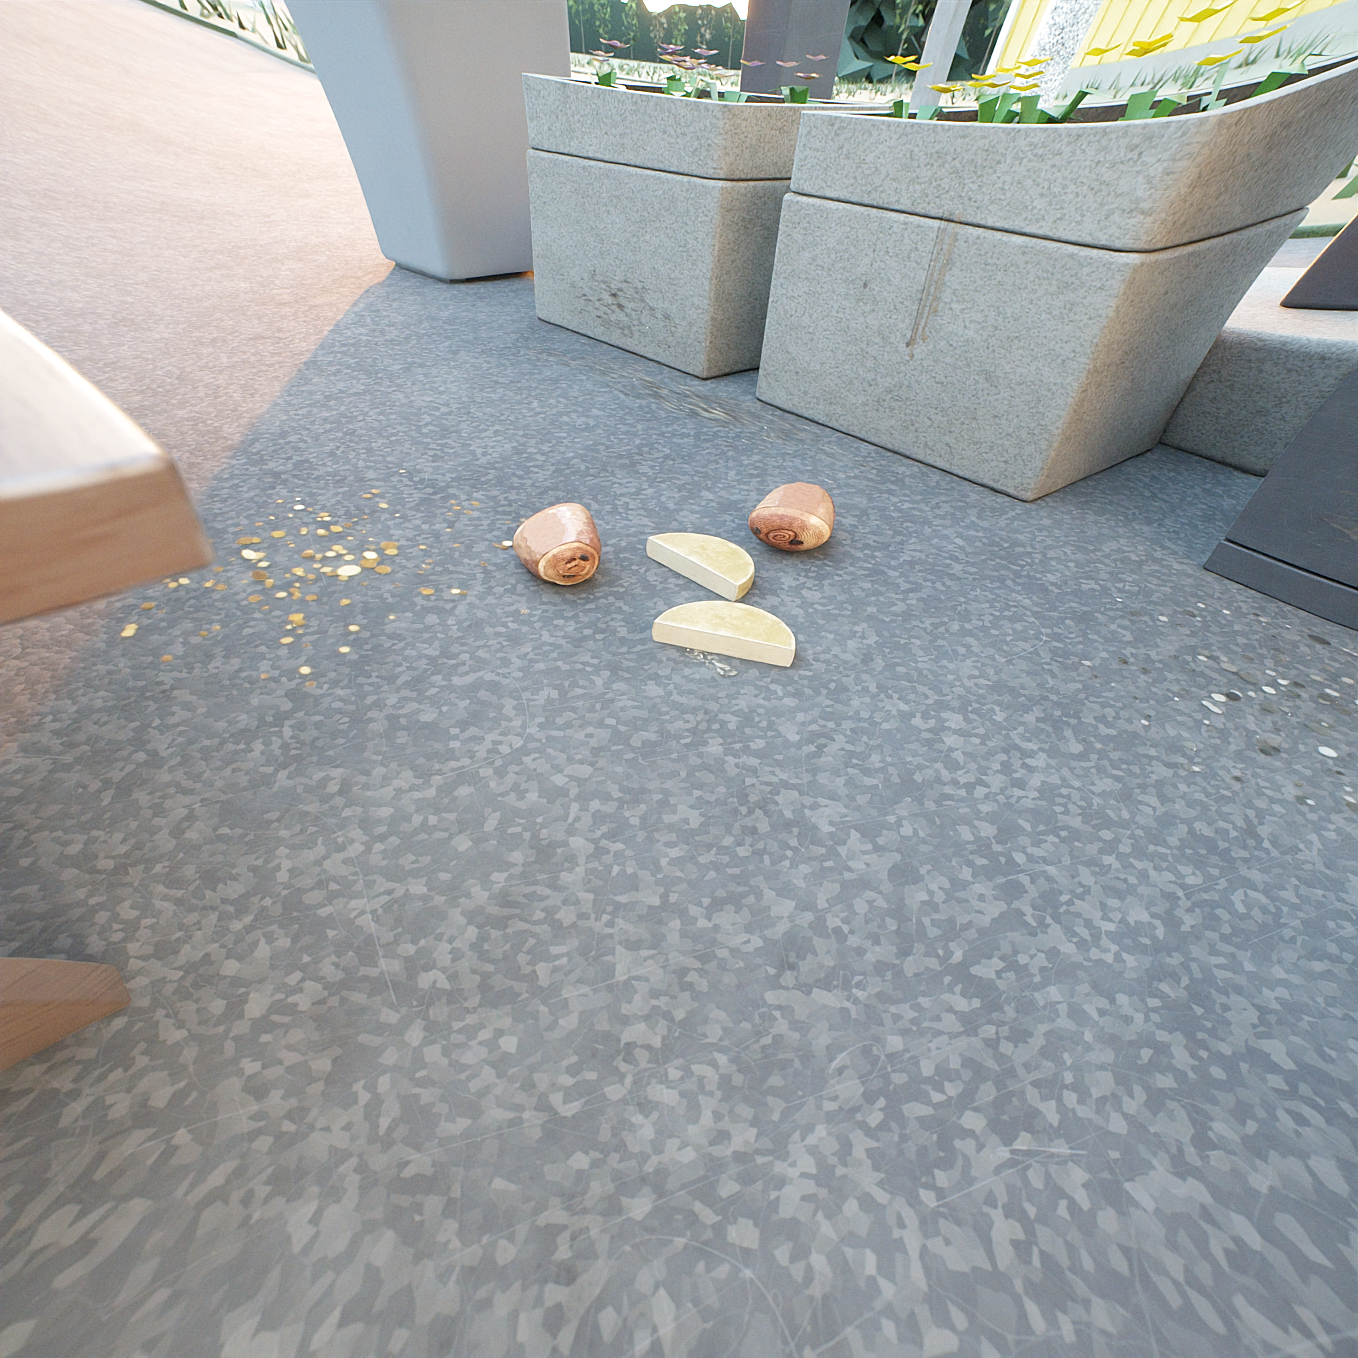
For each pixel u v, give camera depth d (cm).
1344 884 58.3
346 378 131.9
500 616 79.7
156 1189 39.6
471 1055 45.3
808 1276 37.7
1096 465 113.2
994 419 103.3
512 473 105.8
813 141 100.4
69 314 151.6
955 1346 36.8
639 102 117.1
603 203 133.1
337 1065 44.2
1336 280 118.6
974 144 87.5
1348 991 51.5
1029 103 93.7
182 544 17.4
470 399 126.4
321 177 322.1
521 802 60.4
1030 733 69.9
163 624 75.7
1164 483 115.6
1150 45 84.5
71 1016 43.7
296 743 64.2
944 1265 38.5
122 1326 37.0
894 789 63.6
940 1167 41.6
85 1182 40.1
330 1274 37.3
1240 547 91.0
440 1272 37.2
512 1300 36.6
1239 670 79.2
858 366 114.2
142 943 49.3
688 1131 42.6
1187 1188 42.0
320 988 47.9
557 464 108.8
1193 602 89.2
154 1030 45.1
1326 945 54.0
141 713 65.9
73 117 312.4
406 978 48.8
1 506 14.7
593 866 56.1
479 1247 37.9
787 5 156.7
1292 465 82.7
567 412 124.1
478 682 71.4
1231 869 58.8
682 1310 36.6
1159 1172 42.3
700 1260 37.9
